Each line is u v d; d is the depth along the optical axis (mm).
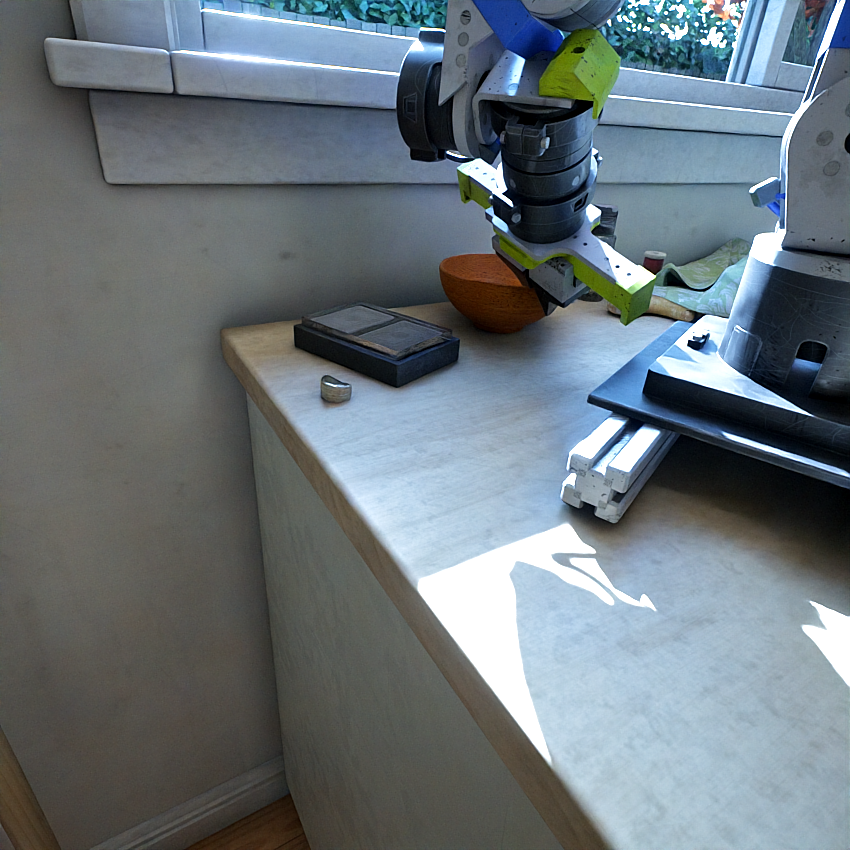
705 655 214
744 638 223
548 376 440
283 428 370
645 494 306
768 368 303
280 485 475
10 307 419
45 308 431
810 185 269
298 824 827
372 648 351
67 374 459
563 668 205
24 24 358
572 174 348
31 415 459
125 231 436
